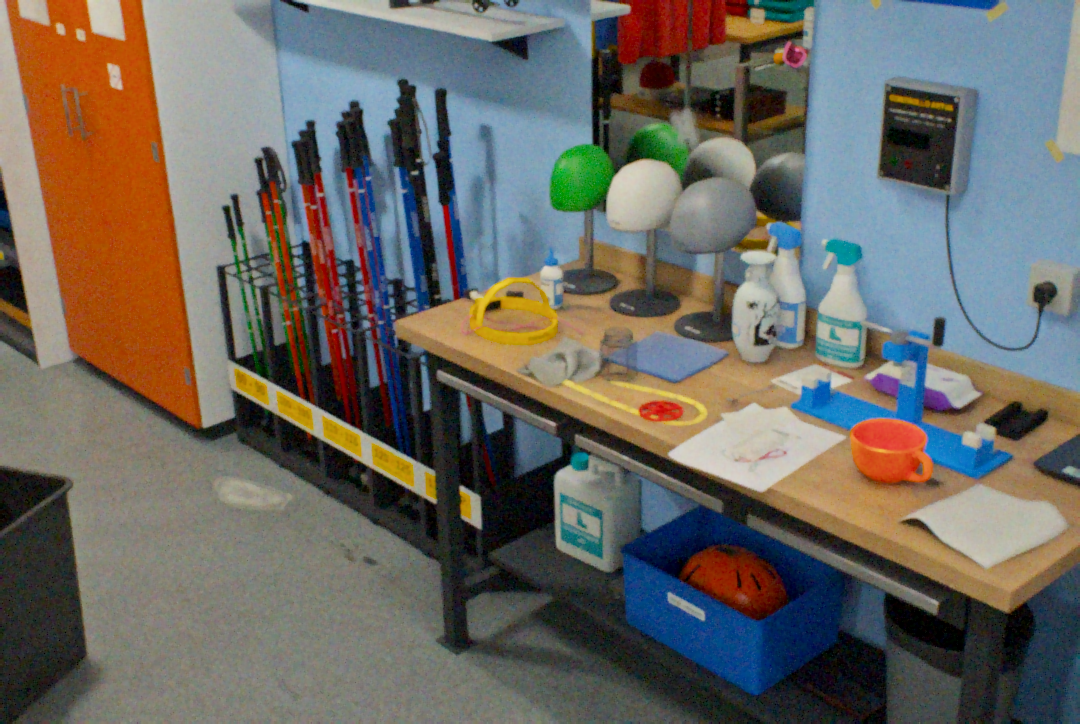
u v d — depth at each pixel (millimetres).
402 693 3488
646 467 2811
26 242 5179
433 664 3592
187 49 4299
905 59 2803
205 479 4526
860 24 2857
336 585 3938
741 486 2599
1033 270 2682
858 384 2926
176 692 3522
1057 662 2960
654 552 3399
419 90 4013
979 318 2850
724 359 3060
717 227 3032
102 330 5072
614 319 3285
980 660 2370
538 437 4075
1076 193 2620
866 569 2454
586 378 2979
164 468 4603
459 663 3592
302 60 4418
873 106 2890
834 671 3177
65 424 4922
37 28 4711
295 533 4202
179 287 4515
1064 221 2653
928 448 2640
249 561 4067
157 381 4848
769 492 2549
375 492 4192
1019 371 2818
